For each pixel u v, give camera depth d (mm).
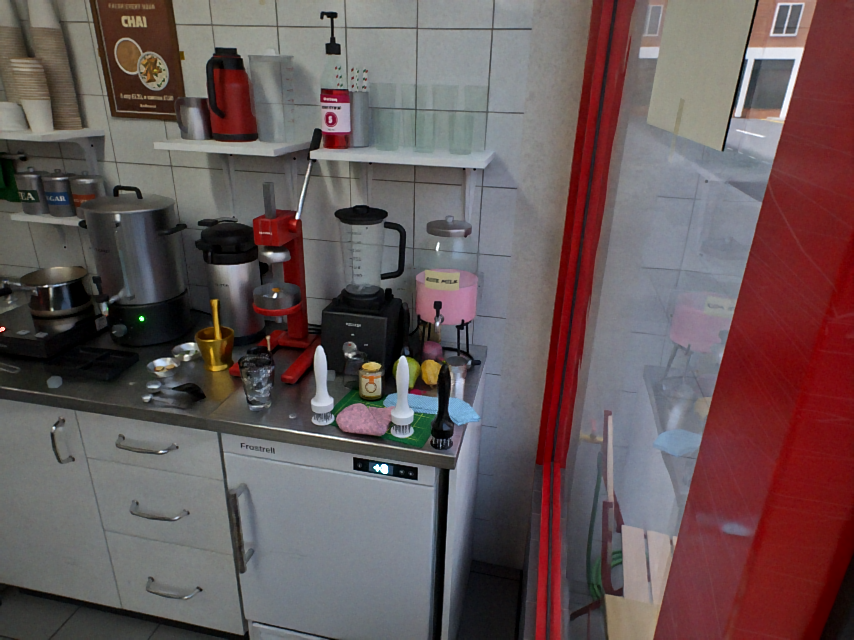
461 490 1476
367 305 1567
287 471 1417
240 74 1552
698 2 404
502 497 2014
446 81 1539
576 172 1458
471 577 2076
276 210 1579
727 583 171
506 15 1450
